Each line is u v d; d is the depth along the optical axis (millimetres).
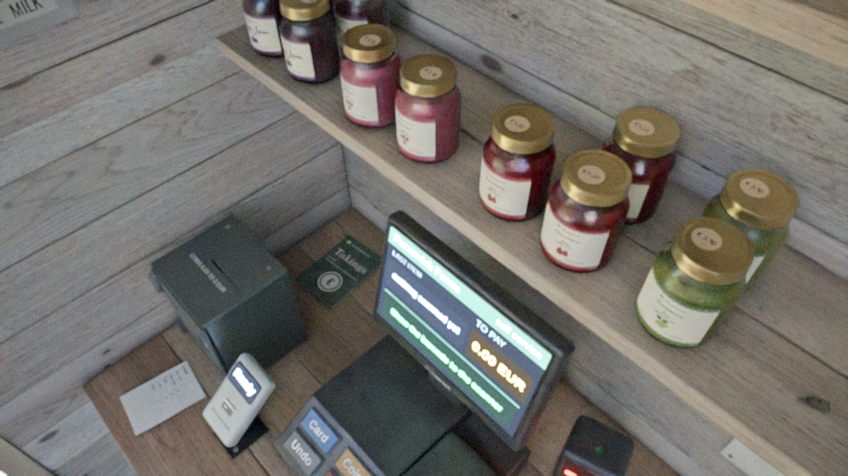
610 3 558
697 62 526
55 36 693
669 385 483
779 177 476
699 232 439
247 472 918
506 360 719
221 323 875
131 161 858
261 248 939
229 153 977
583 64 621
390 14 819
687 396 473
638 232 569
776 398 457
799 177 513
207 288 890
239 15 849
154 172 896
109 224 890
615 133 525
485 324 724
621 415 943
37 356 929
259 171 1047
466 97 711
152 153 875
